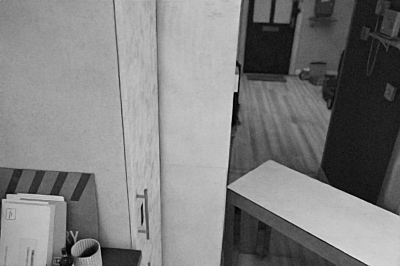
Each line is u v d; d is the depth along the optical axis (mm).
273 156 3833
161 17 1412
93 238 1235
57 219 1173
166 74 1513
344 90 2880
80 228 1224
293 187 1903
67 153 1118
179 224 1873
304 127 4568
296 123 4684
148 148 1386
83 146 1101
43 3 920
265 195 1845
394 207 1732
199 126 1607
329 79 5656
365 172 2390
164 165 1719
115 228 1237
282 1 6323
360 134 2509
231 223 1997
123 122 1054
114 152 1100
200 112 1577
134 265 1200
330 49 6583
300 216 1692
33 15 936
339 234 1578
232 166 3619
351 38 2791
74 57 977
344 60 2920
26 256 1146
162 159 1702
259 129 4481
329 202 1783
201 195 1778
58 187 1169
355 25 2722
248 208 1845
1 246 1155
